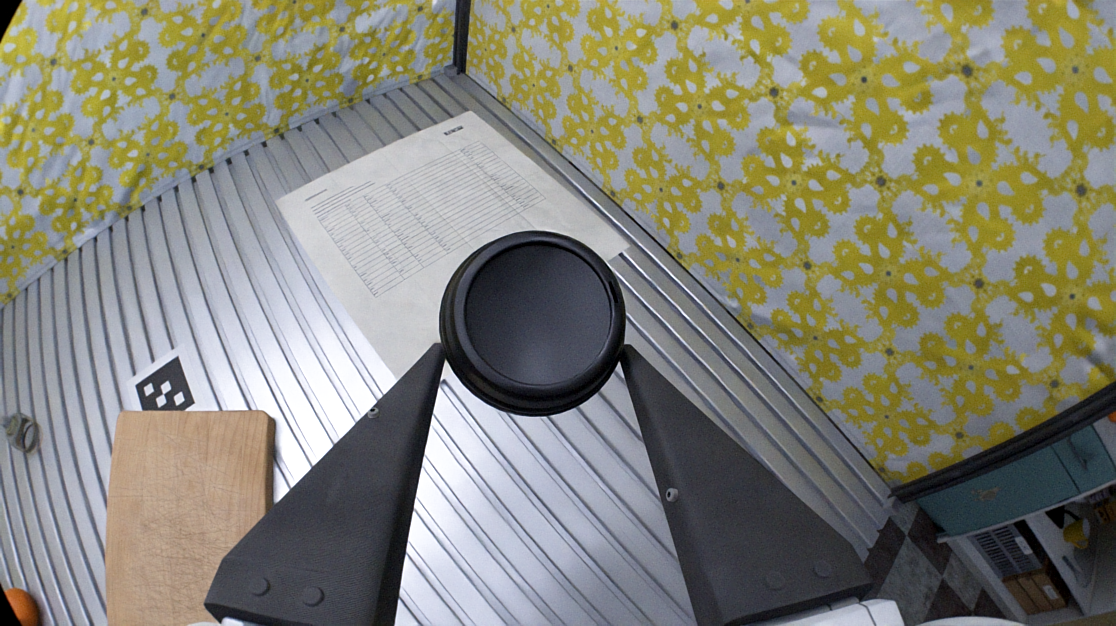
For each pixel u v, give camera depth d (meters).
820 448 0.538
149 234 0.503
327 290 0.514
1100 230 0.217
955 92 0.277
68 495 0.304
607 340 0.152
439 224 0.599
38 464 0.293
